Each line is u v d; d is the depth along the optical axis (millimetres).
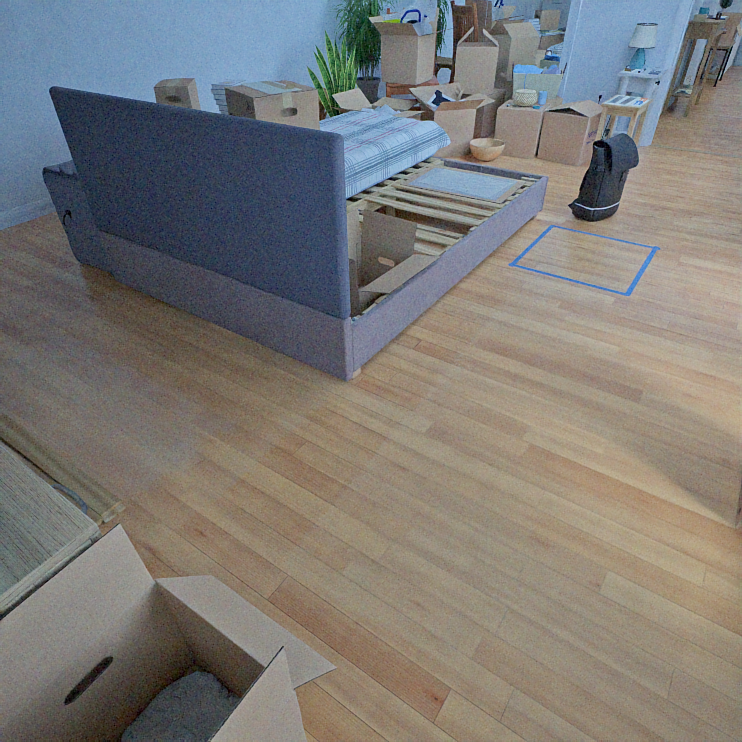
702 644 1222
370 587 1346
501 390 1956
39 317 2417
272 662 713
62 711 901
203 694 1110
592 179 3052
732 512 1511
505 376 2022
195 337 2266
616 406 1876
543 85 4304
